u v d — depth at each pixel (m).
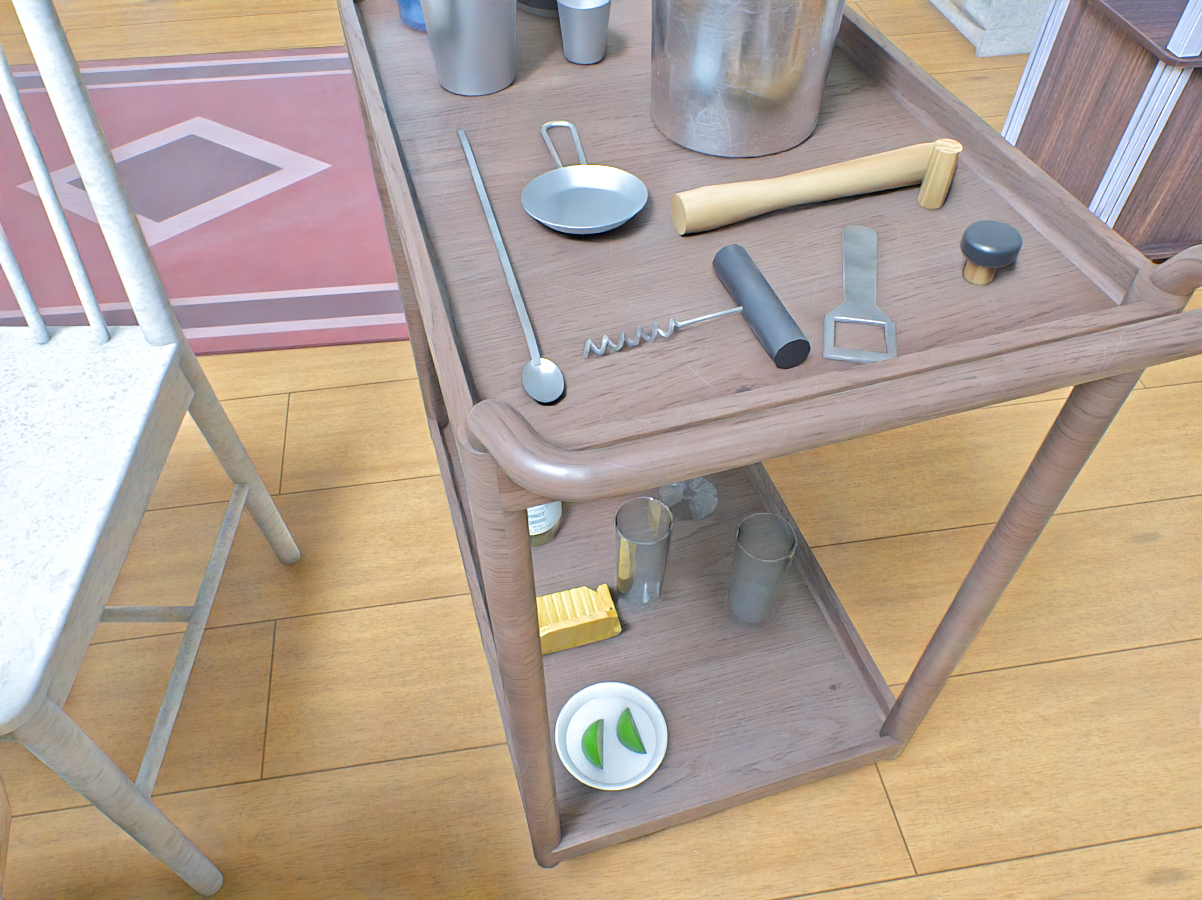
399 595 1.229
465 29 0.657
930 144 0.598
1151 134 1.375
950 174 0.572
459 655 1.167
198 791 1.054
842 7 0.589
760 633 1.041
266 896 0.976
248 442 1.422
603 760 0.937
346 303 1.640
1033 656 1.154
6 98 0.745
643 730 0.958
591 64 0.736
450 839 1.014
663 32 0.602
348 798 1.046
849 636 1.013
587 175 0.612
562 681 1.004
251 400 1.484
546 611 1.057
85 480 0.780
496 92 0.707
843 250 0.559
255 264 1.722
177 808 1.041
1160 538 1.274
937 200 0.585
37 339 0.896
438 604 1.219
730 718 0.972
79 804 1.046
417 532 1.300
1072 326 0.480
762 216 0.589
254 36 2.400
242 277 1.696
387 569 1.258
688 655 1.023
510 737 0.939
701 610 1.062
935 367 0.463
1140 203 1.495
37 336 0.893
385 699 1.128
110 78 2.241
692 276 0.548
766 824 1.020
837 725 0.965
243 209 1.847
